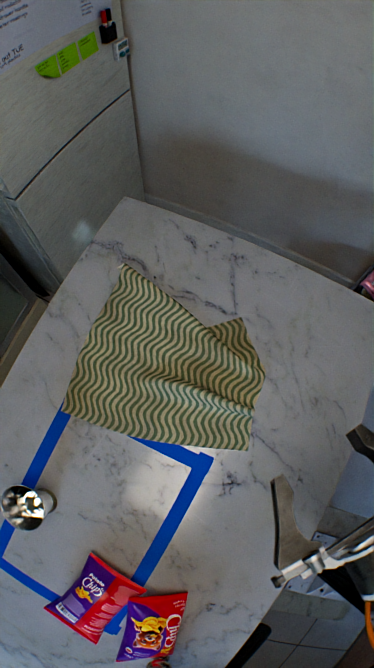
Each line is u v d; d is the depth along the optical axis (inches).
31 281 53.56
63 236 43.37
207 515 20.95
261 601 18.40
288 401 23.55
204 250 27.65
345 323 25.50
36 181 32.77
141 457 22.36
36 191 33.67
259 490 21.48
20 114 24.91
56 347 24.99
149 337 25.16
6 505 17.82
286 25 22.67
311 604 27.80
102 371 24.33
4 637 16.28
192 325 25.04
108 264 27.30
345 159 35.80
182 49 30.83
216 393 23.43
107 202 49.86
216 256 27.46
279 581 8.57
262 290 26.44
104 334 25.26
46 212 37.36
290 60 26.80
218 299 26.19
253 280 26.73
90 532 20.44
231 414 23.21
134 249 27.74
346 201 42.00
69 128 32.63
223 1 22.42
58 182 36.48
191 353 24.54
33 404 23.52
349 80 25.47
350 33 19.99
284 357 24.64
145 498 21.38
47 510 18.72
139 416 23.27
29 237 39.28
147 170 56.61
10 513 17.78
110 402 23.58
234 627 17.62
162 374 23.97
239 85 33.18
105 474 21.93
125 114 40.87
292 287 26.53
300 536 9.08
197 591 18.89
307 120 33.53
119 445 22.63
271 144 39.89
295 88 30.09
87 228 48.24
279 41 25.02
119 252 27.66
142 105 42.45
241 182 49.46
